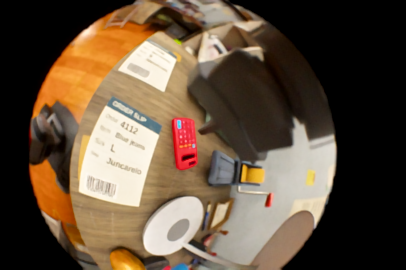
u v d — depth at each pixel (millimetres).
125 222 126
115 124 124
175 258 203
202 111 275
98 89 96
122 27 412
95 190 99
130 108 139
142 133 156
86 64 396
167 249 165
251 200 395
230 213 447
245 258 229
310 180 150
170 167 199
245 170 284
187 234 215
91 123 97
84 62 356
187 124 218
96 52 410
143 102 155
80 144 86
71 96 407
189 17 492
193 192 251
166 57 177
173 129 198
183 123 208
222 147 368
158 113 178
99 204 100
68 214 322
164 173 189
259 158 78
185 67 227
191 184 244
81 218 68
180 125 202
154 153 175
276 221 240
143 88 152
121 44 614
